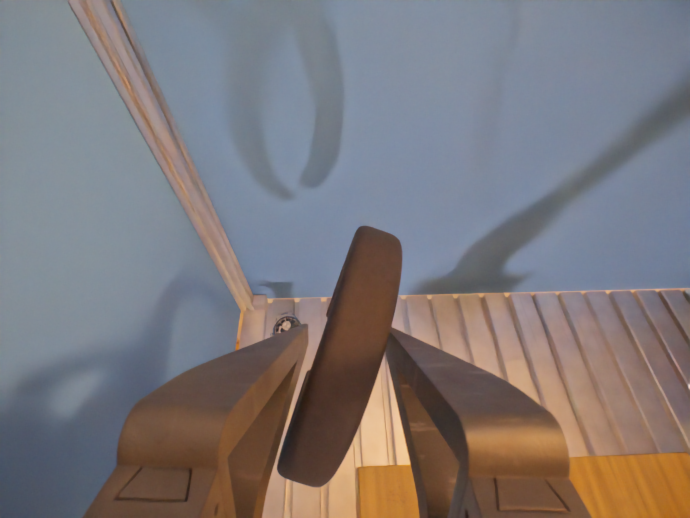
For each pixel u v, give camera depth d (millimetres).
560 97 274
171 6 213
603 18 228
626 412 469
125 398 238
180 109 270
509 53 244
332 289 529
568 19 228
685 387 494
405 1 215
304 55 240
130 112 249
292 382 121
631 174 349
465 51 242
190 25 222
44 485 171
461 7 219
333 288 527
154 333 278
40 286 171
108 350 221
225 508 70
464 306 549
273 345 111
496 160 326
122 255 238
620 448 454
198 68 244
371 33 230
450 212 387
